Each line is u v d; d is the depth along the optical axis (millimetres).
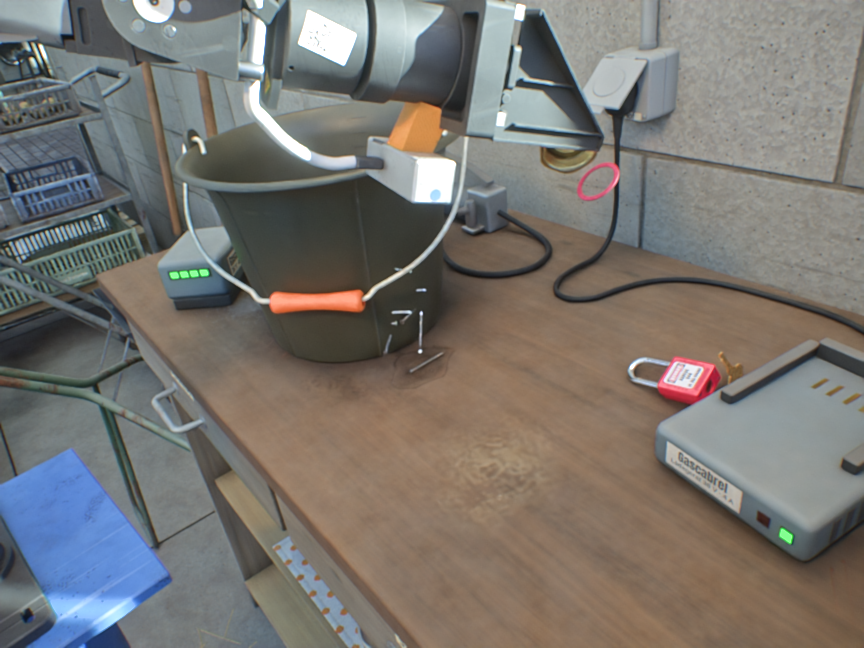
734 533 494
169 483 1935
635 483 549
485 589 479
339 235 655
